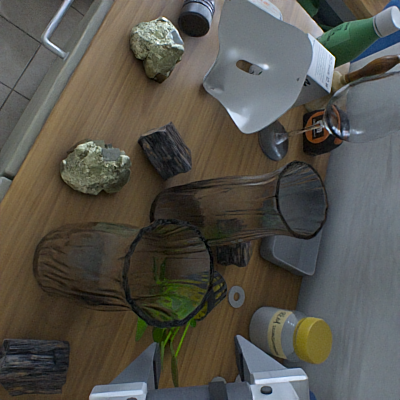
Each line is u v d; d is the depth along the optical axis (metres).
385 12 0.573
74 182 0.384
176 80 0.500
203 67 0.531
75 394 0.379
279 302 0.568
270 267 0.565
